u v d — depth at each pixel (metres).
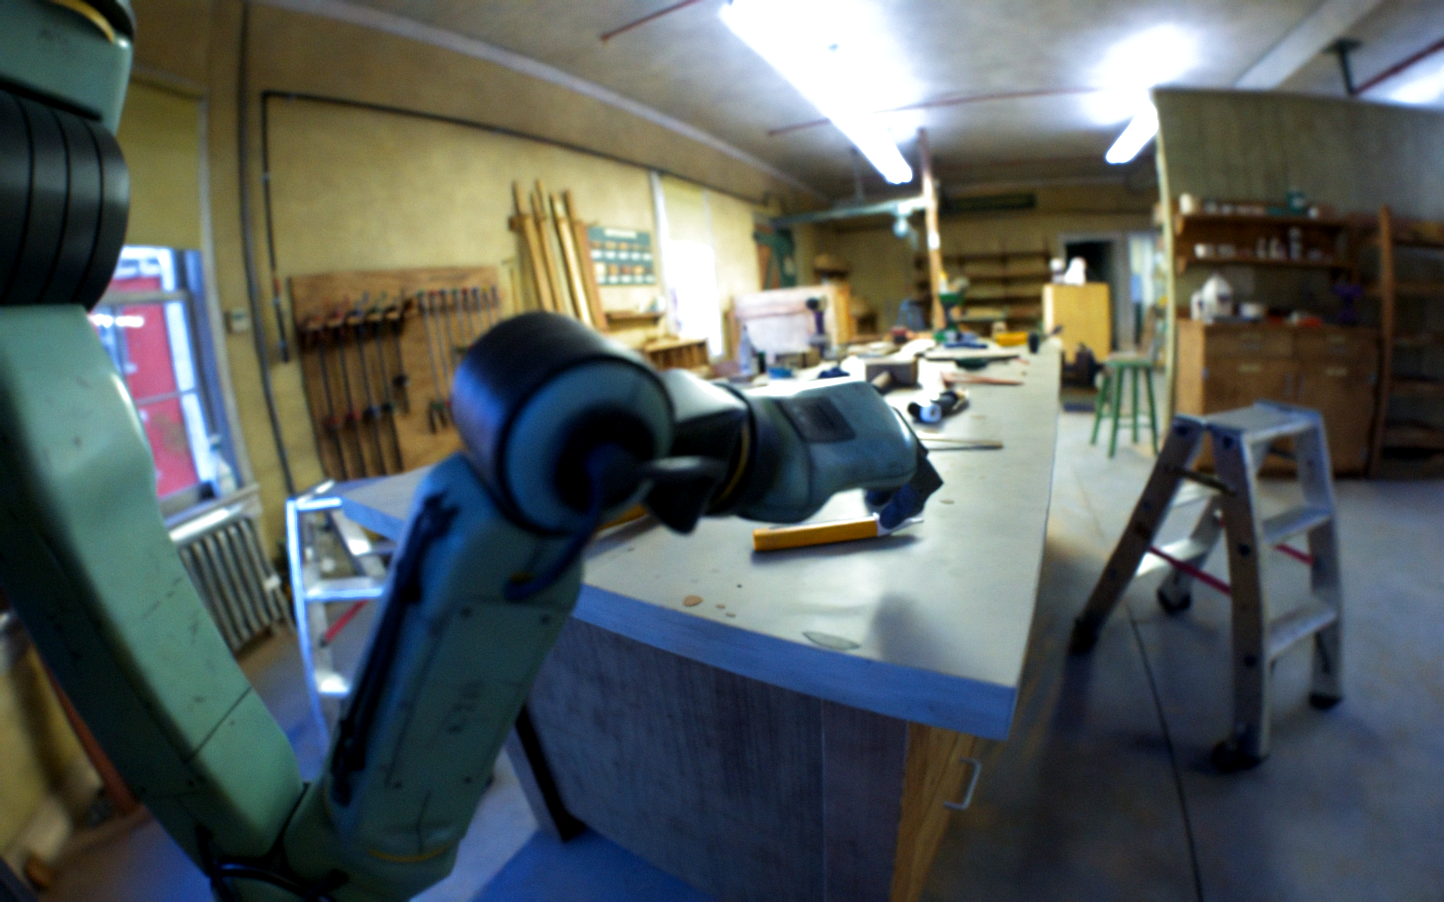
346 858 0.189
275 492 2.137
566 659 0.795
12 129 0.090
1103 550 1.998
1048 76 3.999
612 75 3.838
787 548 0.465
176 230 1.532
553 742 0.925
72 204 0.133
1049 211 8.491
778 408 0.280
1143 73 3.593
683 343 4.557
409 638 0.175
